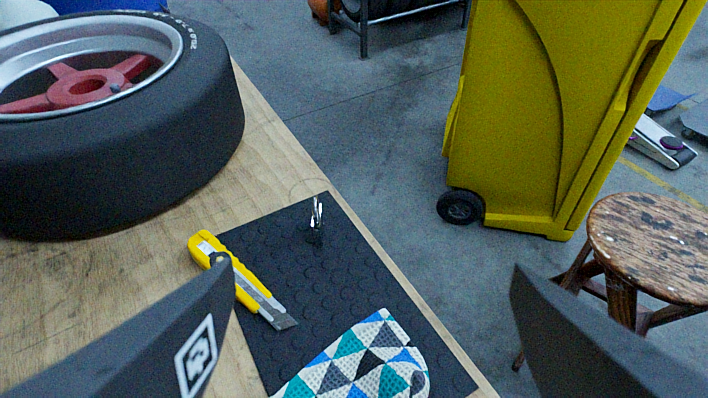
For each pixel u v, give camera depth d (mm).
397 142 2277
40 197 564
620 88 1237
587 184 1525
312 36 3292
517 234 1791
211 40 743
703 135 2158
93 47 811
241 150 808
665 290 896
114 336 66
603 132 1350
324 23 3421
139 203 630
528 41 1235
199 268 607
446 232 1805
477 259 1698
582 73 1247
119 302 569
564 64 1240
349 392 461
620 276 943
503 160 1562
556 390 77
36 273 606
